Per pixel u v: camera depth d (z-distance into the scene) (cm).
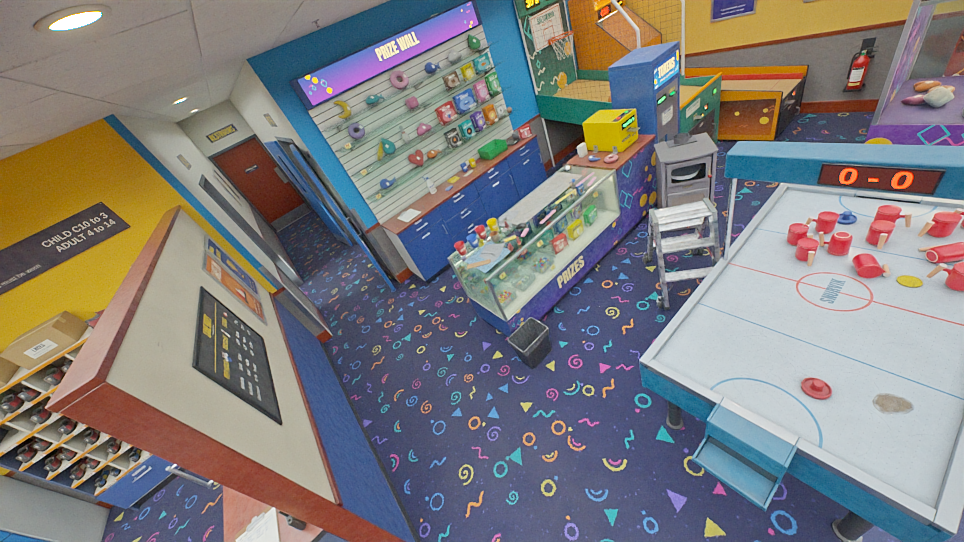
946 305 150.4
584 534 195.1
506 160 449.6
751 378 155.9
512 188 471.1
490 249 287.2
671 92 339.0
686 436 213.6
